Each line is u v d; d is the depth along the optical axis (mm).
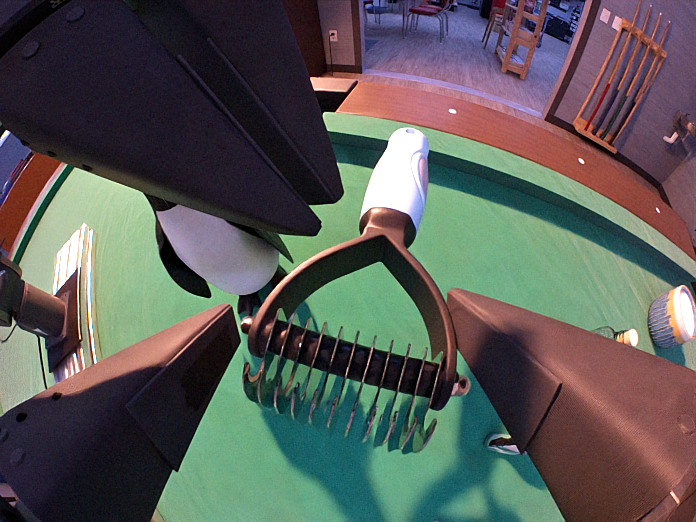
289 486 172
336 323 243
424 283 101
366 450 187
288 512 157
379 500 162
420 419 79
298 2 1180
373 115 328
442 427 190
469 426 187
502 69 2039
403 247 110
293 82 59
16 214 590
